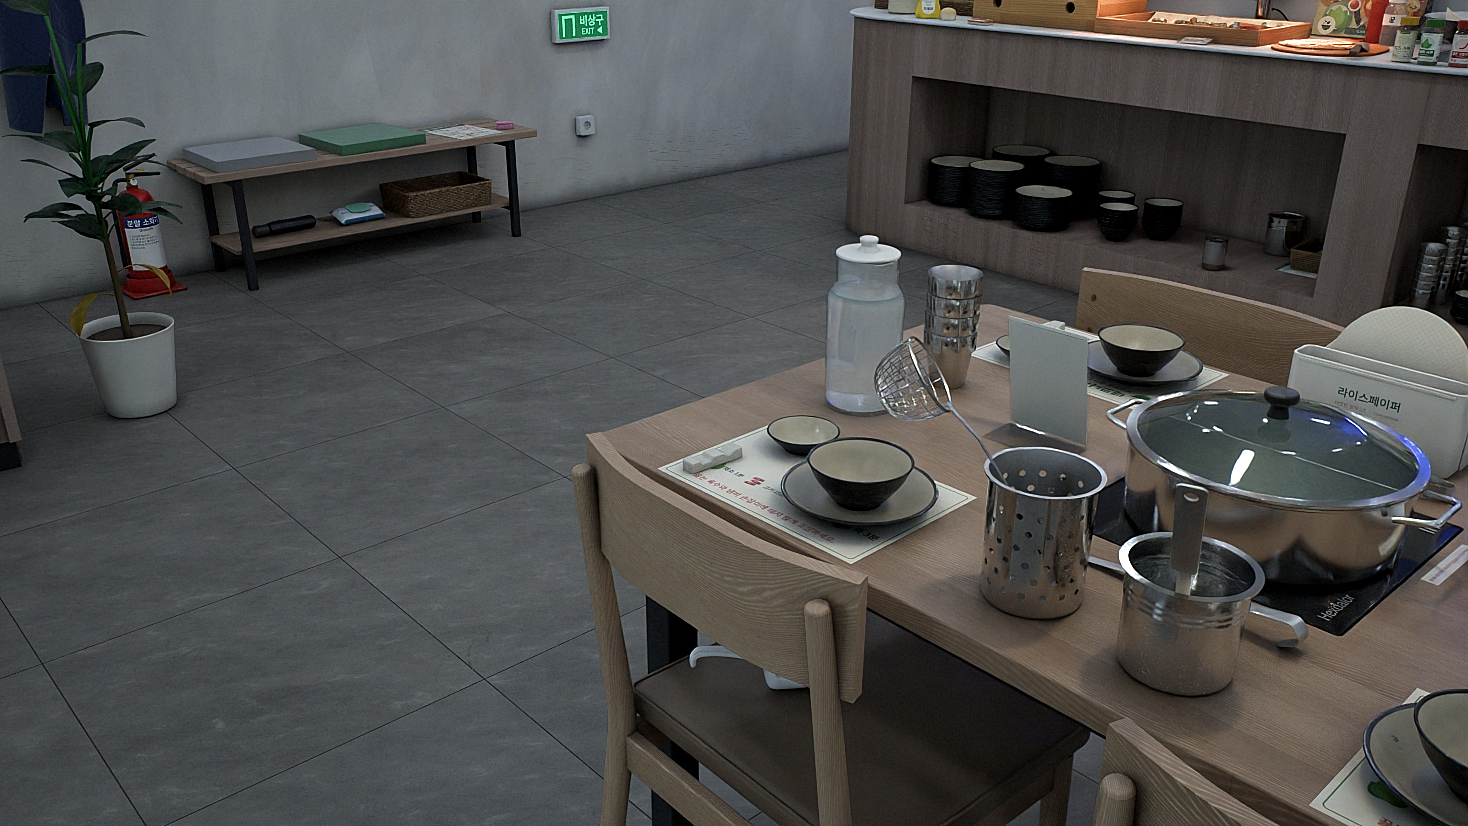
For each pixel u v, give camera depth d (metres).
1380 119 3.501
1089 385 1.633
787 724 1.403
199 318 4.144
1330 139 4.116
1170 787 0.813
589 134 5.641
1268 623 1.101
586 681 2.235
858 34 4.913
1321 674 1.029
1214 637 0.971
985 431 1.494
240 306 4.265
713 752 1.371
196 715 2.141
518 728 2.109
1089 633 1.085
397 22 4.892
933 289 1.570
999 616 1.111
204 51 4.433
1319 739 0.949
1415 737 0.932
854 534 1.252
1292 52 3.655
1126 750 0.847
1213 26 4.120
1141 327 1.694
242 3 4.471
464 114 5.217
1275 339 1.731
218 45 4.459
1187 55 3.879
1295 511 1.119
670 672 1.506
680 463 1.408
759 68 6.275
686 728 1.410
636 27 5.682
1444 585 1.162
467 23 5.099
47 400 3.471
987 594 1.127
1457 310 3.541
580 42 5.500
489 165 5.374
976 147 5.137
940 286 1.559
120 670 2.265
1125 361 1.622
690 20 5.882
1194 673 0.985
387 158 5.039
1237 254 4.242
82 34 4.150
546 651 2.324
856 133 5.048
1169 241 4.401
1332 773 0.913
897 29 4.716
